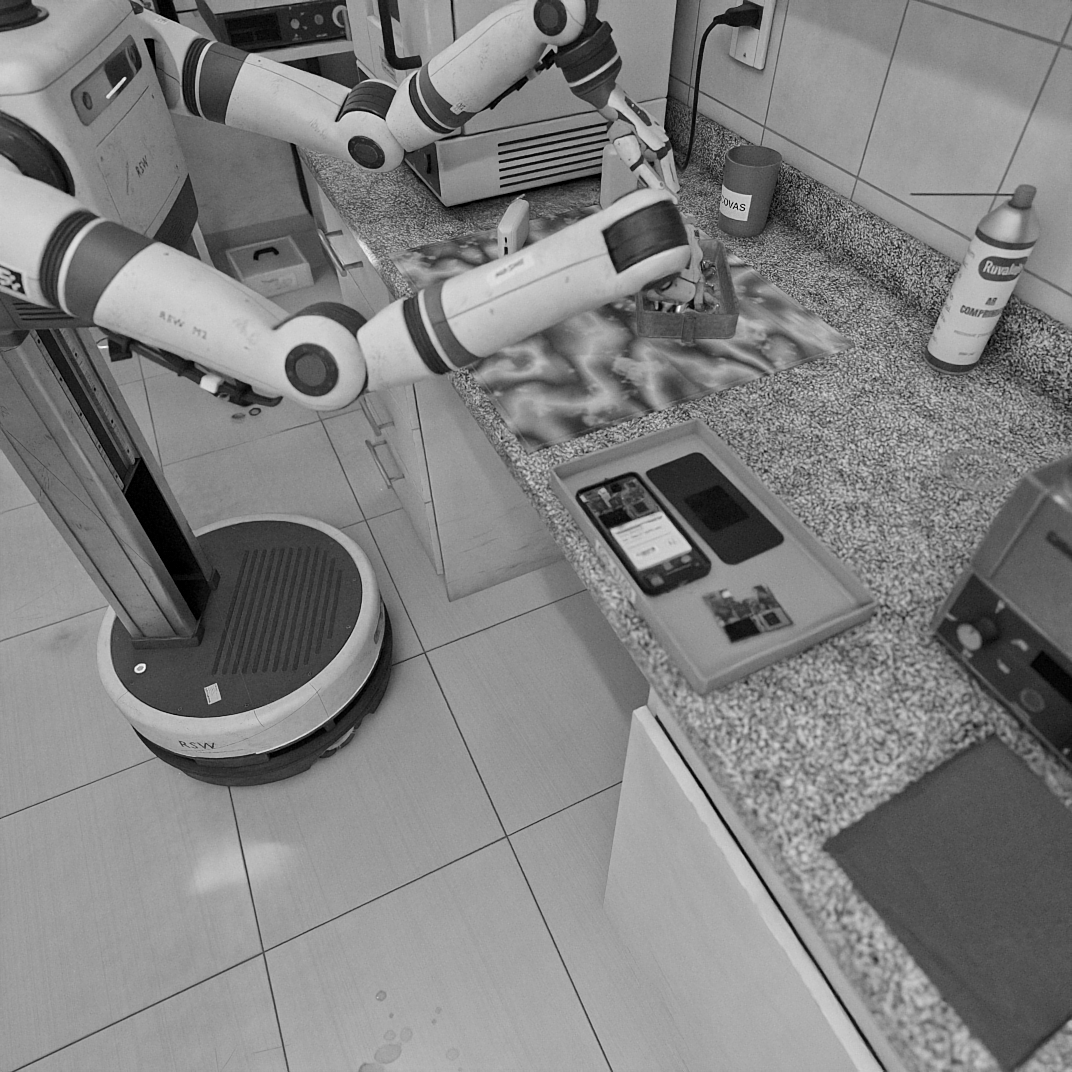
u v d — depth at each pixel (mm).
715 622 647
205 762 1389
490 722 1588
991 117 821
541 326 680
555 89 1107
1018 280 853
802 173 1091
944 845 516
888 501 746
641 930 1055
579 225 651
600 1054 1197
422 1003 1248
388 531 1957
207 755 1355
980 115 831
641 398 859
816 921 506
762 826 535
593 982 1264
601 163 1217
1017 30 769
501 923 1327
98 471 1108
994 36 791
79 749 1561
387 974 1277
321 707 1377
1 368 963
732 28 1125
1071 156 762
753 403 851
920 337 933
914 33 870
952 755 567
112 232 665
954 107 855
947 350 863
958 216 894
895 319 961
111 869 1398
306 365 677
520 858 1401
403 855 1409
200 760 1385
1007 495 749
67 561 1905
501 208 1186
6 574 1879
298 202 2985
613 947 1299
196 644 1408
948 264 914
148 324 674
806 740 577
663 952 986
